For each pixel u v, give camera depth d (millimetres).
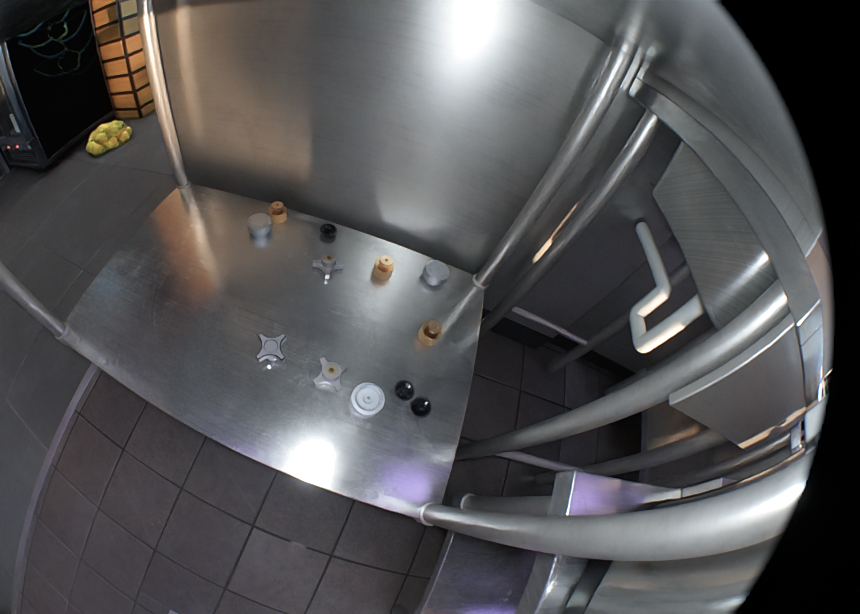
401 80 445
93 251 968
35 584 338
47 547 438
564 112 358
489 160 512
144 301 613
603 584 153
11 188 1188
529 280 637
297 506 658
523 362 914
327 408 546
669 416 606
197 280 652
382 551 614
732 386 95
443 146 530
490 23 290
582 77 286
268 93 546
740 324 95
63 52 786
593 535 129
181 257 680
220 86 551
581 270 608
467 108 444
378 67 436
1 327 748
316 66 467
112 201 1114
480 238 681
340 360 595
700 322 477
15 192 1163
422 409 539
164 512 599
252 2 359
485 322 835
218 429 505
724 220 123
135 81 1308
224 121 639
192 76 536
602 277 588
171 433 706
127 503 589
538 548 182
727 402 107
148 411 725
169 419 724
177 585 501
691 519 56
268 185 787
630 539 95
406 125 522
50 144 1112
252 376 561
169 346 570
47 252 947
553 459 750
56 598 345
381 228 782
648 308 374
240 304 633
